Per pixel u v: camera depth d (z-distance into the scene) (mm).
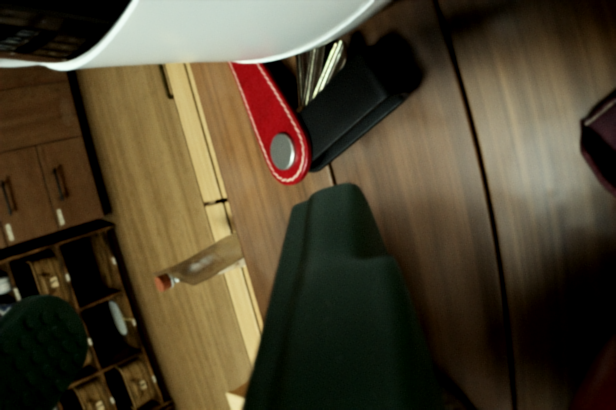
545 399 153
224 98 267
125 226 2192
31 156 1974
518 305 157
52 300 93
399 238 197
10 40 89
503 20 136
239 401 735
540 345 152
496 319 167
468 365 181
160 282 605
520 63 136
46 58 107
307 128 198
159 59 124
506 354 166
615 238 123
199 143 803
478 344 176
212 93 274
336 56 180
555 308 145
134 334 2304
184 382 2166
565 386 145
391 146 189
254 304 801
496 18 138
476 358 178
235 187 281
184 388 2189
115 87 1910
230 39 117
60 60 110
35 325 86
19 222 1904
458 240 174
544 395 153
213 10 97
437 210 179
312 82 200
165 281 606
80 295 2438
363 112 167
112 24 91
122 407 2378
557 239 140
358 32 185
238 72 235
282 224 256
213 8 96
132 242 2176
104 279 2431
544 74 130
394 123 185
